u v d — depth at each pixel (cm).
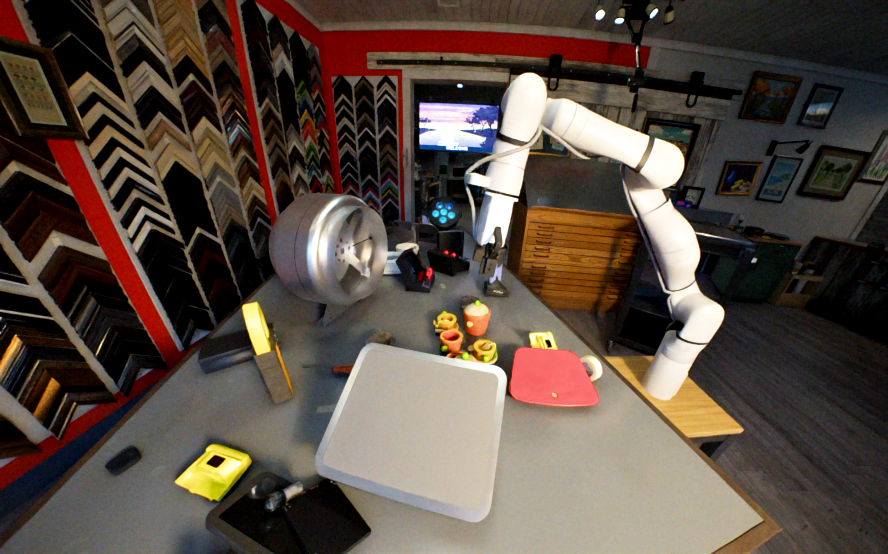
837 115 237.5
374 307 80.4
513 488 35.2
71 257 93.1
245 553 22.7
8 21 71.5
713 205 291.2
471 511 27.4
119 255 111.5
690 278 60.0
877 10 145.8
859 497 99.4
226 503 26.3
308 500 29.7
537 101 40.3
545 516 31.9
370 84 260.5
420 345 64.7
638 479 36.3
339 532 27.3
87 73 91.3
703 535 29.5
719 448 64.7
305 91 231.5
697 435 60.8
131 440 36.0
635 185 51.6
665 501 33.4
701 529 30.1
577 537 29.7
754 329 240.2
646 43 228.7
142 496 29.6
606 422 45.8
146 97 112.2
